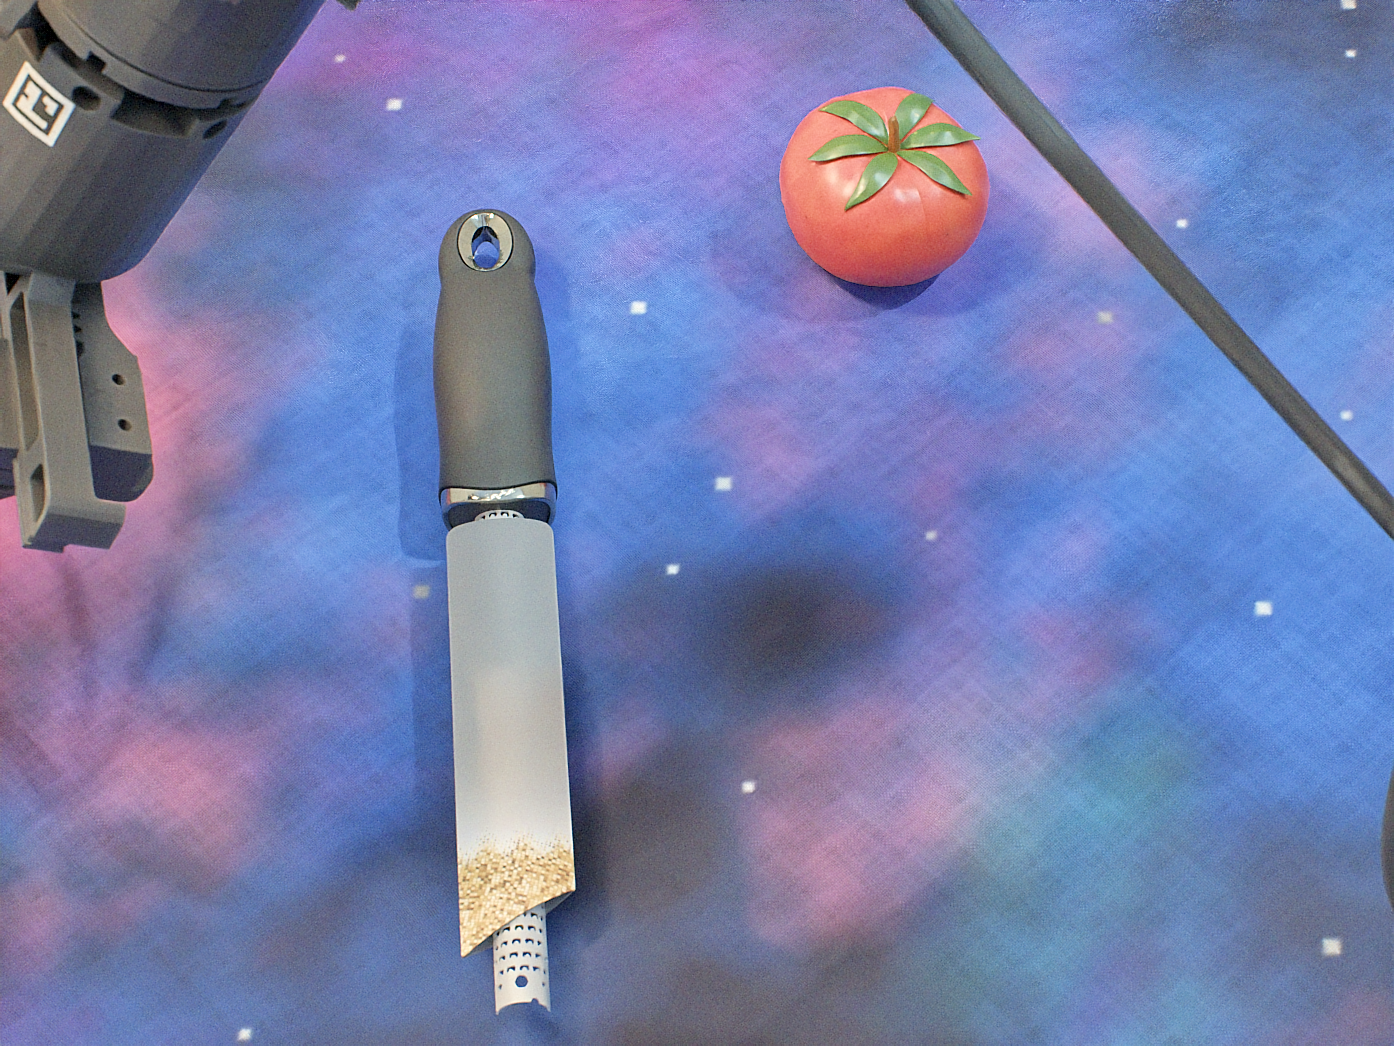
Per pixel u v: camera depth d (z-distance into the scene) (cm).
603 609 77.6
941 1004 71.4
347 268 83.8
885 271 81.2
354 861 73.4
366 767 74.9
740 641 77.0
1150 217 85.1
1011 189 85.6
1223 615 77.6
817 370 81.9
